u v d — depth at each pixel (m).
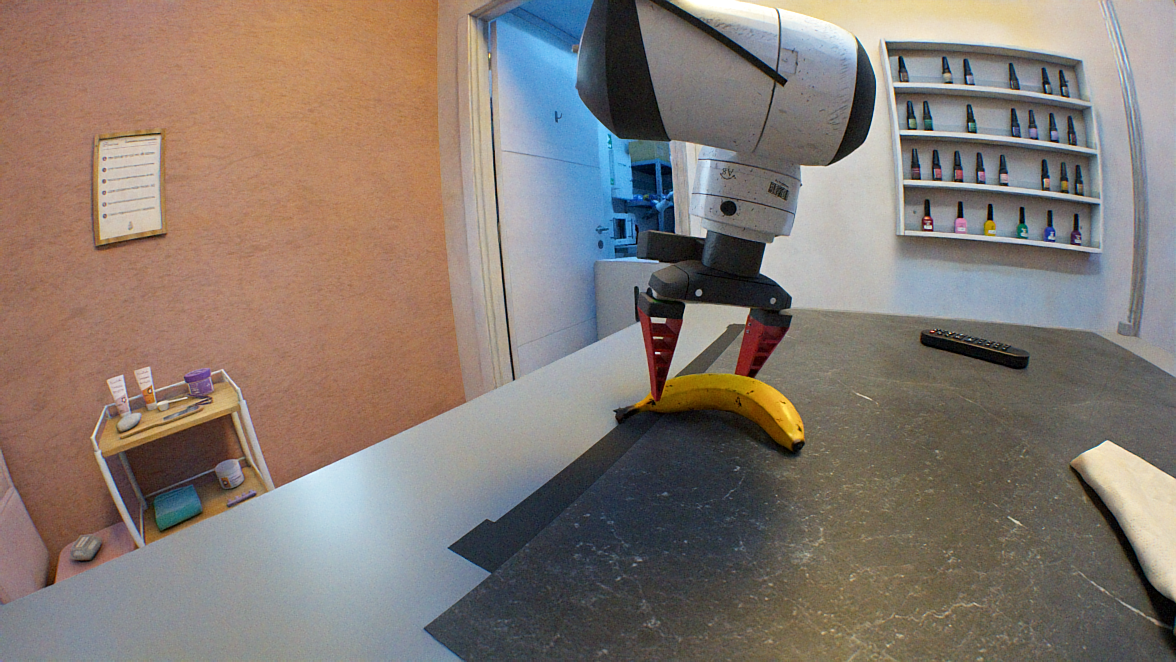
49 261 0.462
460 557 0.208
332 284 1.314
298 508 0.241
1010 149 0.594
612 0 0.171
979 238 0.671
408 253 1.587
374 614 0.160
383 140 1.413
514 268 1.736
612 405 0.416
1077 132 0.450
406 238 1.571
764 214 0.276
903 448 0.260
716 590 0.171
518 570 0.197
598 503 0.255
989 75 0.569
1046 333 0.464
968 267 0.740
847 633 0.127
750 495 0.245
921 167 0.753
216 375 0.963
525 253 1.788
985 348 0.397
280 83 1.010
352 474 0.294
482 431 0.373
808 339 0.588
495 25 1.469
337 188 1.283
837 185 0.895
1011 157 0.598
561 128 1.926
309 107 1.126
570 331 2.123
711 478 0.271
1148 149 0.296
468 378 1.861
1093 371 0.282
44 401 0.454
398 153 1.482
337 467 0.303
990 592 0.112
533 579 0.190
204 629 0.118
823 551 0.182
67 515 0.466
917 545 0.163
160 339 0.799
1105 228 0.459
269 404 1.124
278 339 1.150
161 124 0.701
